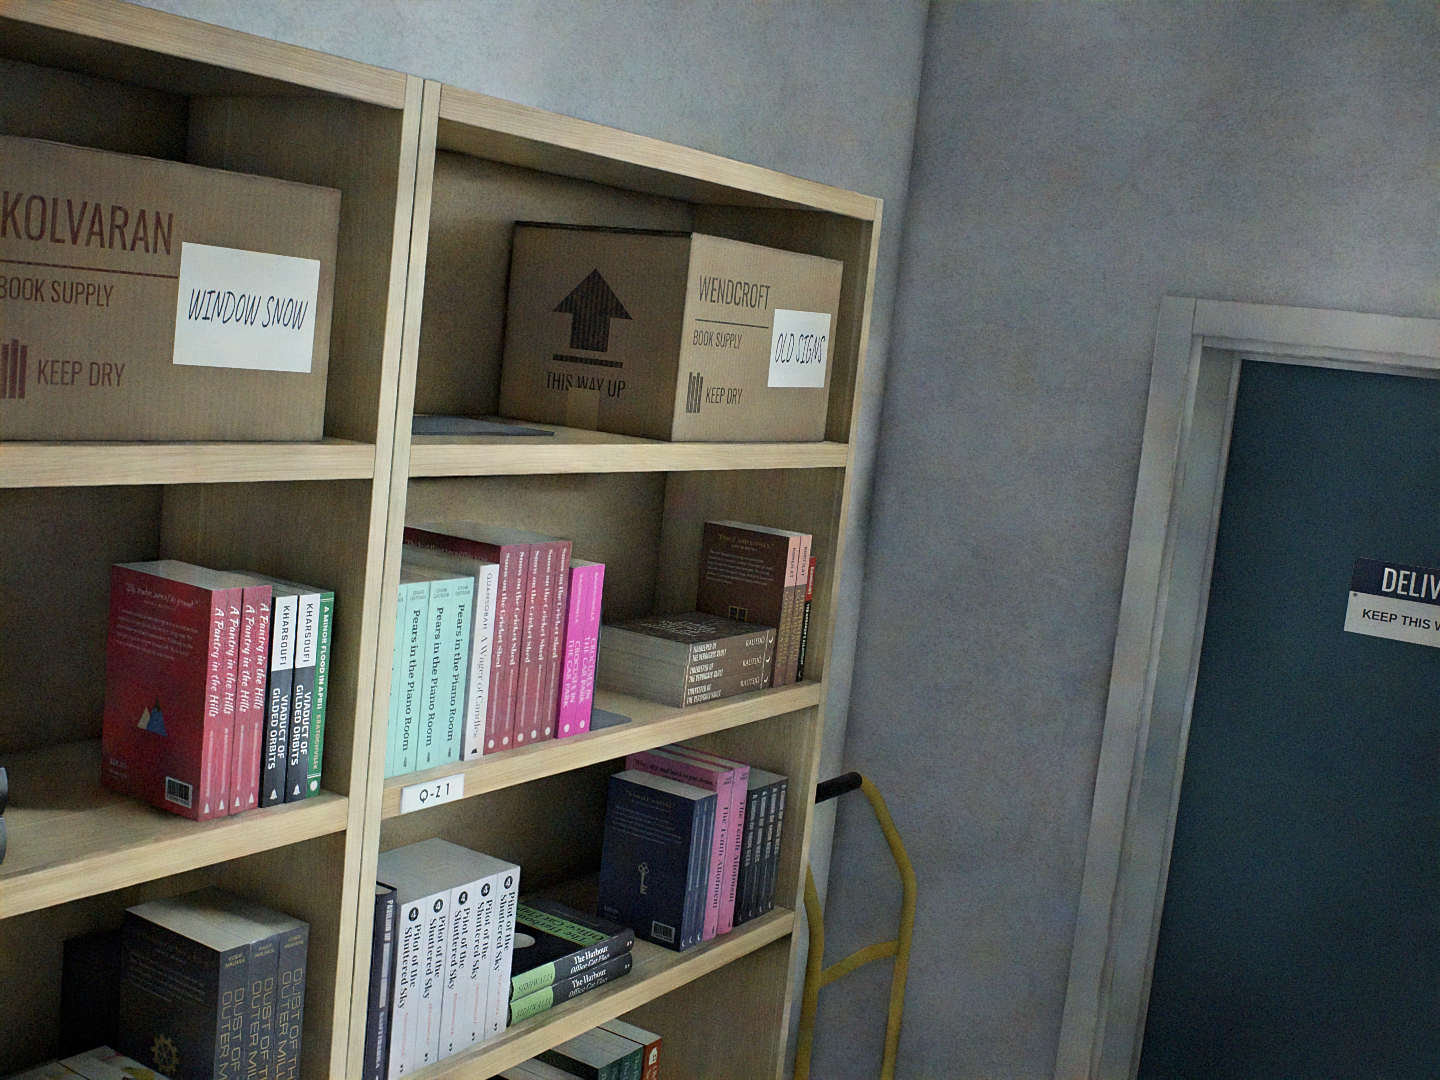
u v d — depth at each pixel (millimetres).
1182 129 2752
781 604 2268
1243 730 2948
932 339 3023
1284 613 2899
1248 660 2938
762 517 2392
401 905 1706
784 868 2400
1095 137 2835
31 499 1581
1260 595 2921
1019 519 2947
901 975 2961
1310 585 2872
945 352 3010
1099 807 2873
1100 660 2877
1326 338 2626
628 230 1989
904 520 3072
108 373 1309
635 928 2223
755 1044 2443
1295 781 2902
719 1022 2476
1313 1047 2904
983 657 2998
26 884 1289
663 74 2360
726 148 2522
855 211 2224
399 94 1494
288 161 1587
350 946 1615
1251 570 2927
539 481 2229
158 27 1269
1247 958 2962
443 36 1982
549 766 1843
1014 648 2964
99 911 1723
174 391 1364
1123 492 2840
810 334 2210
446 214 1999
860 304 2289
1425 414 2754
